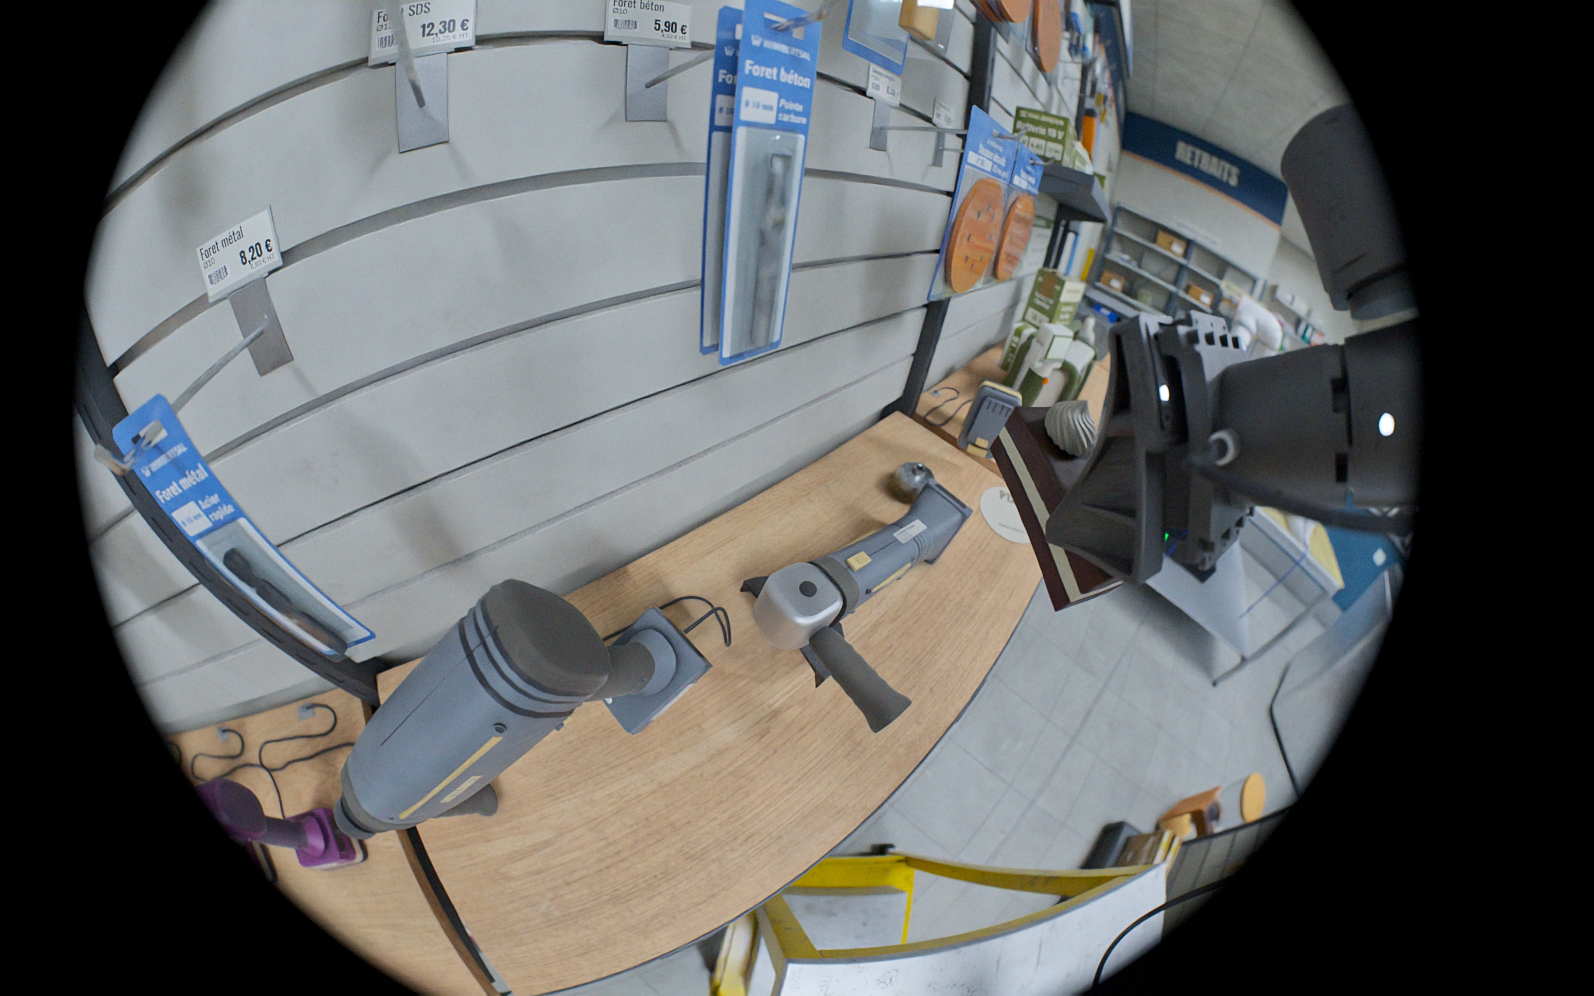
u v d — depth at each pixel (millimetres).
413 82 95
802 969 80
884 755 278
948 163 473
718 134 154
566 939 92
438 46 113
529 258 228
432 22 101
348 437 185
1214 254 1971
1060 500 164
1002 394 522
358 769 88
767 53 123
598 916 123
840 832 214
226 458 108
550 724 149
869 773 264
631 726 244
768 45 121
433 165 155
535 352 265
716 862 189
